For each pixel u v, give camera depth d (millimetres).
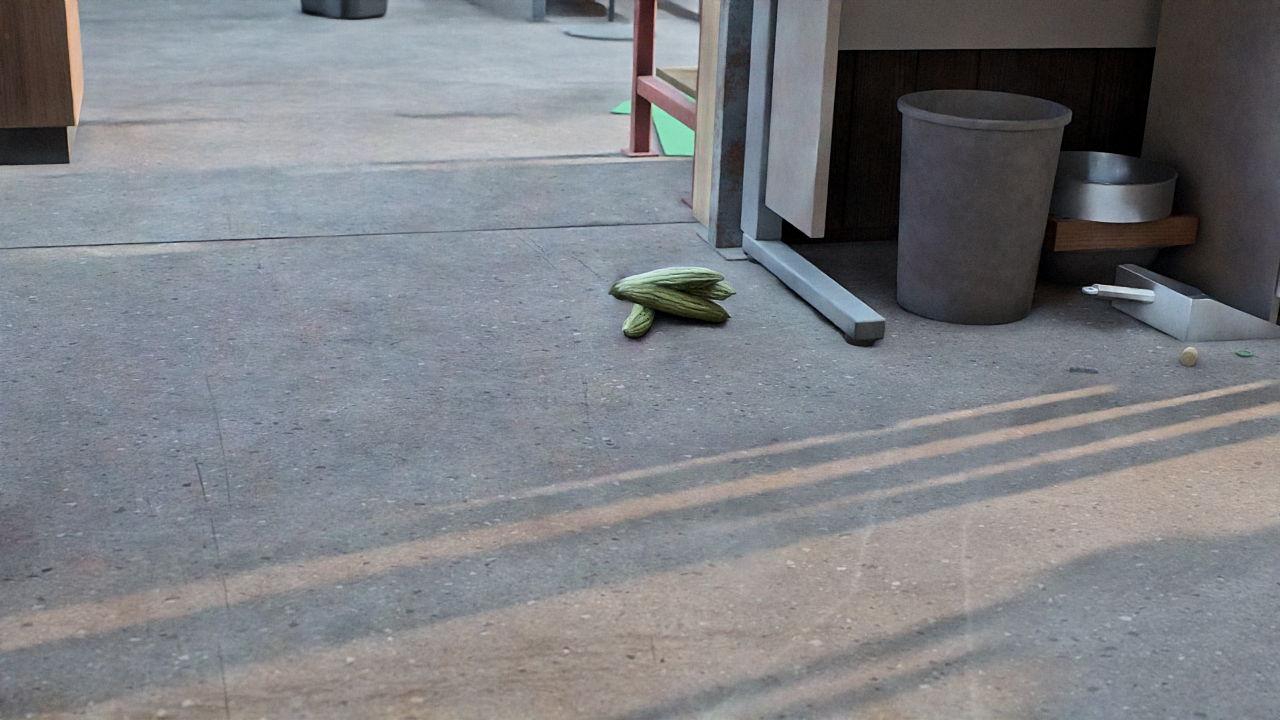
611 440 2095
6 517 1821
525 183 3385
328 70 4549
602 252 2918
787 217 2729
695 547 1813
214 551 1761
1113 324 2630
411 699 1496
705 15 3033
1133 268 2716
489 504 1899
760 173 2811
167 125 3792
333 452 2026
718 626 1646
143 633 1591
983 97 2707
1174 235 2786
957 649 1619
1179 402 2302
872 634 1642
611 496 1933
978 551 1829
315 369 2301
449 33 5264
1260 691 1564
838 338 2513
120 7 5543
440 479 1961
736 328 2541
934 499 1958
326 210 3122
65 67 3308
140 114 3897
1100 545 1855
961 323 2599
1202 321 2549
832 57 2543
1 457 1975
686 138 3834
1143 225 2762
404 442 2064
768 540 1836
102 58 4598
